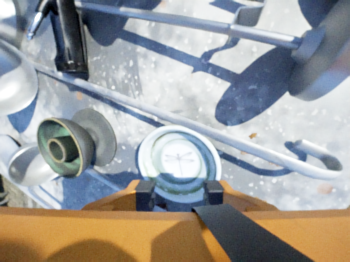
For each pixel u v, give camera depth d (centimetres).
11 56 20.1
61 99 21.3
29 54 21.1
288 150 13.6
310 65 8.1
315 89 7.8
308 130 12.6
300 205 14.5
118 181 21.8
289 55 11.7
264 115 13.5
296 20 11.0
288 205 14.8
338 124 11.8
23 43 20.9
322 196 13.6
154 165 17.5
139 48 15.5
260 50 12.3
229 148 15.3
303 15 10.8
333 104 11.6
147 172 17.1
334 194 13.2
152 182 8.6
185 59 14.4
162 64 15.2
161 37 14.5
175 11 13.5
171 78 15.3
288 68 12.0
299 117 12.6
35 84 22.0
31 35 13.3
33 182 21.0
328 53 6.9
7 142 29.2
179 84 15.2
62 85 20.5
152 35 14.8
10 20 18.9
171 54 14.7
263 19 11.6
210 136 12.8
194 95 15.0
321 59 7.3
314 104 12.0
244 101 13.7
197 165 16.0
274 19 11.4
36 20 13.3
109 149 20.0
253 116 13.8
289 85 10.9
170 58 14.8
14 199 227.0
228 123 14.7
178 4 13.3
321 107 11.9
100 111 19.4
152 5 14.0
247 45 12.5
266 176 14.8
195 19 10.7
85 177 24.2
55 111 22.4
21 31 20.2
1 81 20.9
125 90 17.4
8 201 238.7
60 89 20.8
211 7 12.5
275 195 15.0
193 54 14.0
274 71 12.3
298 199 14.4
